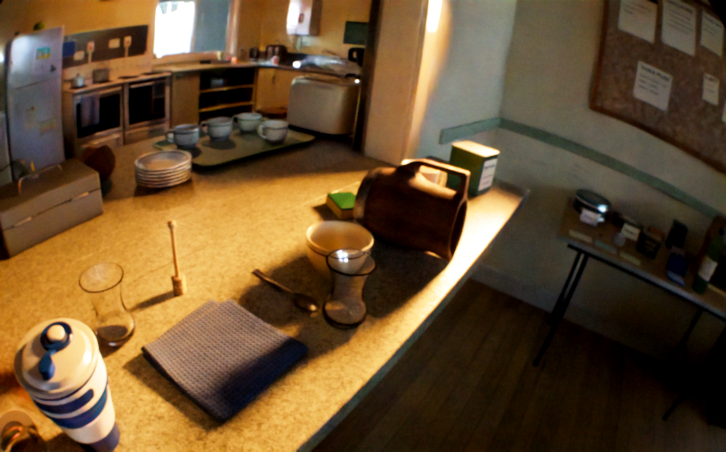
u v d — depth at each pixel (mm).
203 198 785
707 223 1353
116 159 964
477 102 1545
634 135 1507
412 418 1392
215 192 819
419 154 1220
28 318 383
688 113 1251
